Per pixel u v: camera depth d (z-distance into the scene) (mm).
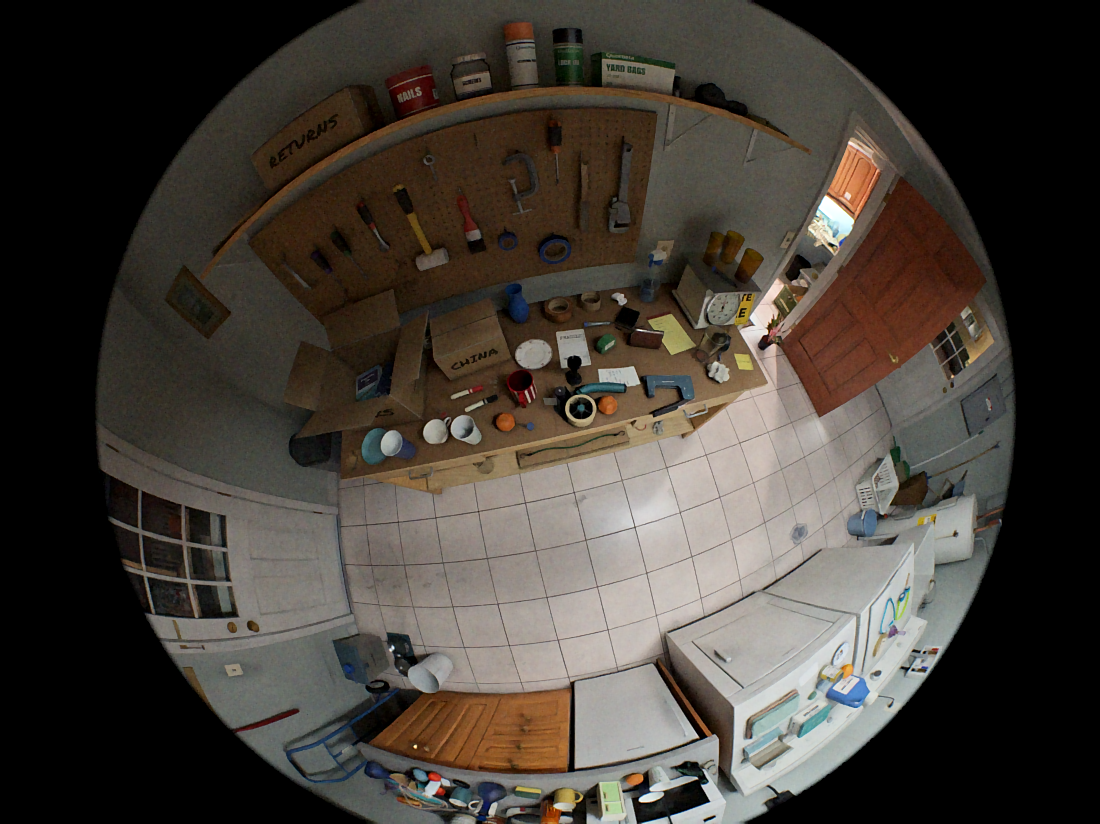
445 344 854
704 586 1312
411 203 533
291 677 459
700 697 645
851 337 1150
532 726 690
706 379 921
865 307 942
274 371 931
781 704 305
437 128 388
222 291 427
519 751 498
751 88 237
